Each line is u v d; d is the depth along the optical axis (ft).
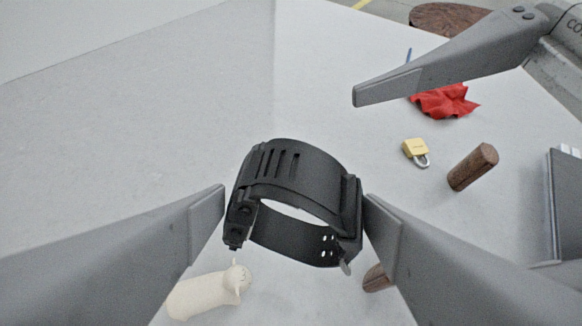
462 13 3.433
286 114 1.633
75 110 1.527
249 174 0.292
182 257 0.216
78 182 1.205
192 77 1.833
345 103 1.751
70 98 1.595
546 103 1.919
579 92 0.330
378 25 2.682
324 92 1.820
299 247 0.459
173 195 1.194
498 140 1.604
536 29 0.349
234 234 0.300
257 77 1.889
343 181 0.260
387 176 1.354
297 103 1.715
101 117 1.502
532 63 0.404
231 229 0.305
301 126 1.567
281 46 2.232
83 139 1.382
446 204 1.263
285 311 0.915
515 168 1.455
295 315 0.909
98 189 1.188
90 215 1.102
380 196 1.268
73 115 1.498
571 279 0.211
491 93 1.959
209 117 1.565
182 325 0.868
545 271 0.220
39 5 1.600
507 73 2.184
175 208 0.209
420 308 0.177
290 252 0.455
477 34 0.368
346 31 2.529
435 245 0.167
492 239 1.155
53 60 1.800
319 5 2.952
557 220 1.112
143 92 1.683
